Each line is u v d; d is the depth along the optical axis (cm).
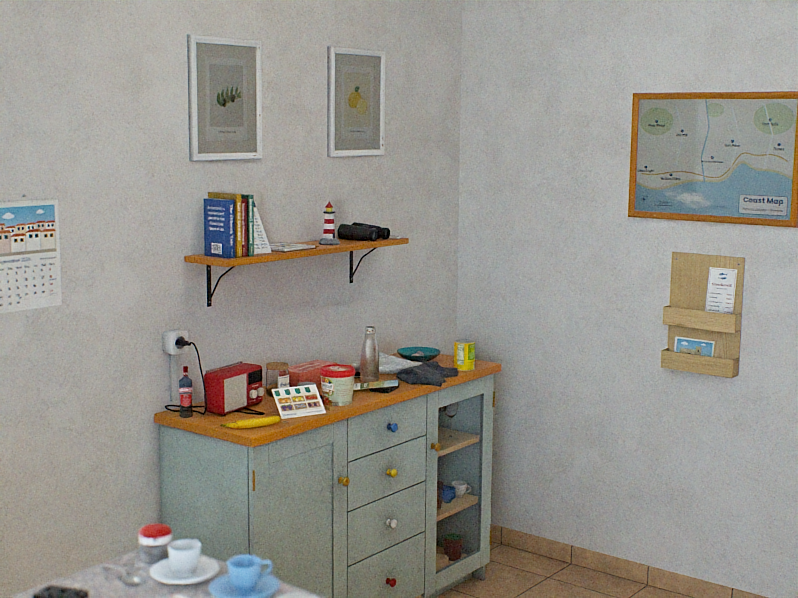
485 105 452.5
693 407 412.7
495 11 444.5
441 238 458.9
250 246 350.9
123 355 337.3
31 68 302.8
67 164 314.9
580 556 449.0
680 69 400.5
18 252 305.0
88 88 317.7
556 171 436.1
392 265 435.3
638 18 408.0
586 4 420.0
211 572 206.7
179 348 349.0
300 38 382.6
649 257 416.4
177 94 343.2
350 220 412.9
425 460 392.8
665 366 411.2
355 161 411.7
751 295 394.4
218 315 366.0
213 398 343.0
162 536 213.9
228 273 367.6
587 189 428.8
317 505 350.5
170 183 344.6
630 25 410.2
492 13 445.4
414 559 393.7
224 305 367.7
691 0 395.1
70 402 324.0
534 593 423.5
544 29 432.1
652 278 416.7
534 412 455.4
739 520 406.9
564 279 439.6
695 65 397.0
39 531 320.2
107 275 329.6
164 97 339.3
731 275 396.7
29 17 300.8
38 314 312.5
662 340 417.1
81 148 318.0
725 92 389.5
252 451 324.5
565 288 439.8
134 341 340.0
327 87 395.5
